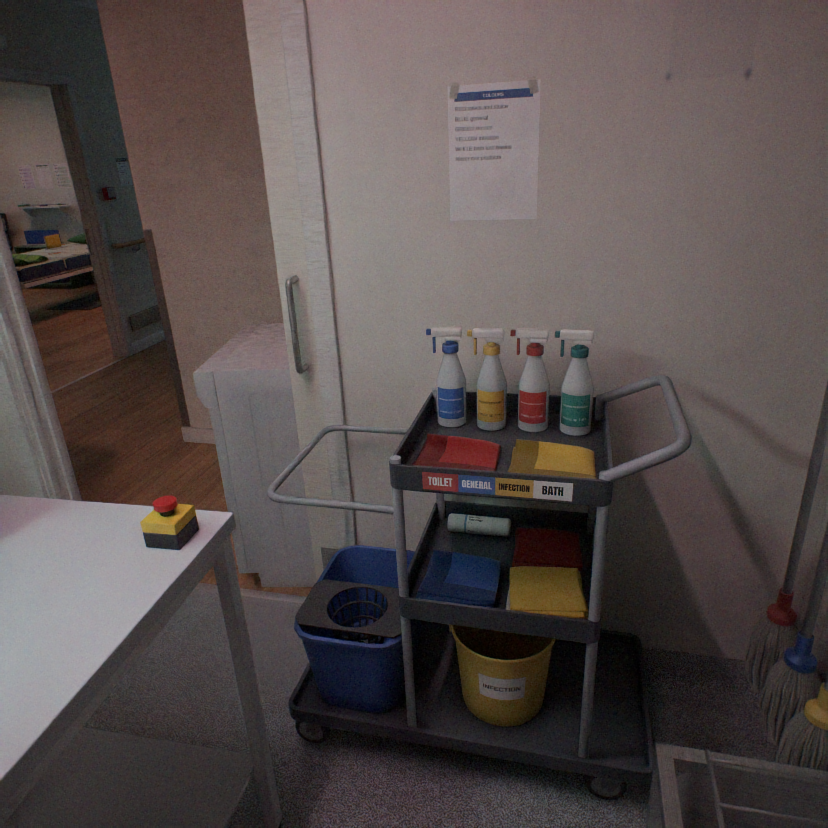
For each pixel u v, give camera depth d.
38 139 8.139
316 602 1.691
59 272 6.832
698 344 1.536
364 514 1.977
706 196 1.411
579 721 1.619
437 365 1.724
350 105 1.521
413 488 1.316
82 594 1.015
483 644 1.779
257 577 2.477
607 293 1.543
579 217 1.492
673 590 1.813
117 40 2.915
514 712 1.588
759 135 1.343
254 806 1.606
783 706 1.514
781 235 1.404
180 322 3.415
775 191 1.375
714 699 1.843
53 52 4.483
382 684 1.614
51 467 2.274
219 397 2.117
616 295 1.539
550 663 1.803
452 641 1.901
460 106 1.462
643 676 1.705
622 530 1.779
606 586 1.863
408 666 1.519
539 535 1.714
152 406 4.258
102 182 5.003
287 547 2.339
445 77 1.447
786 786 1.142
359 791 1.630
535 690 1.582
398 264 1.643
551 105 1.416
